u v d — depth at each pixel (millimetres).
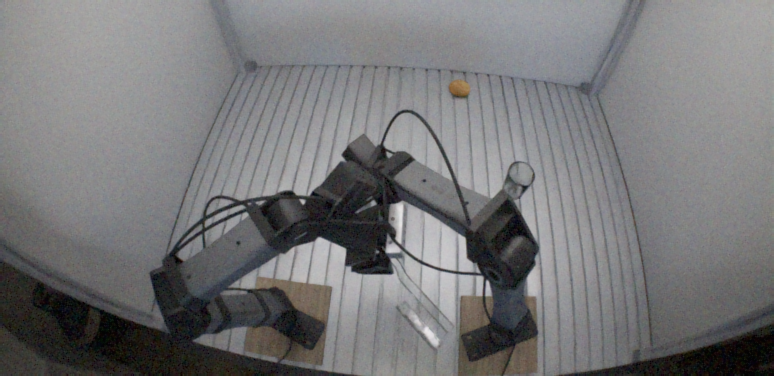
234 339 773
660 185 802
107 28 552
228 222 944
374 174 641
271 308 634
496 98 1182
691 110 653
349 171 502
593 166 1034
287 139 1095
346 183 501
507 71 1224
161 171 861
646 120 876
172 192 923
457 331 791
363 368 747
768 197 380
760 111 397
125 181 704
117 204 675
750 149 439
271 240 440
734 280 457
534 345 750
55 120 449
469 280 858
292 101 1183
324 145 1079
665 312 696
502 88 1227
